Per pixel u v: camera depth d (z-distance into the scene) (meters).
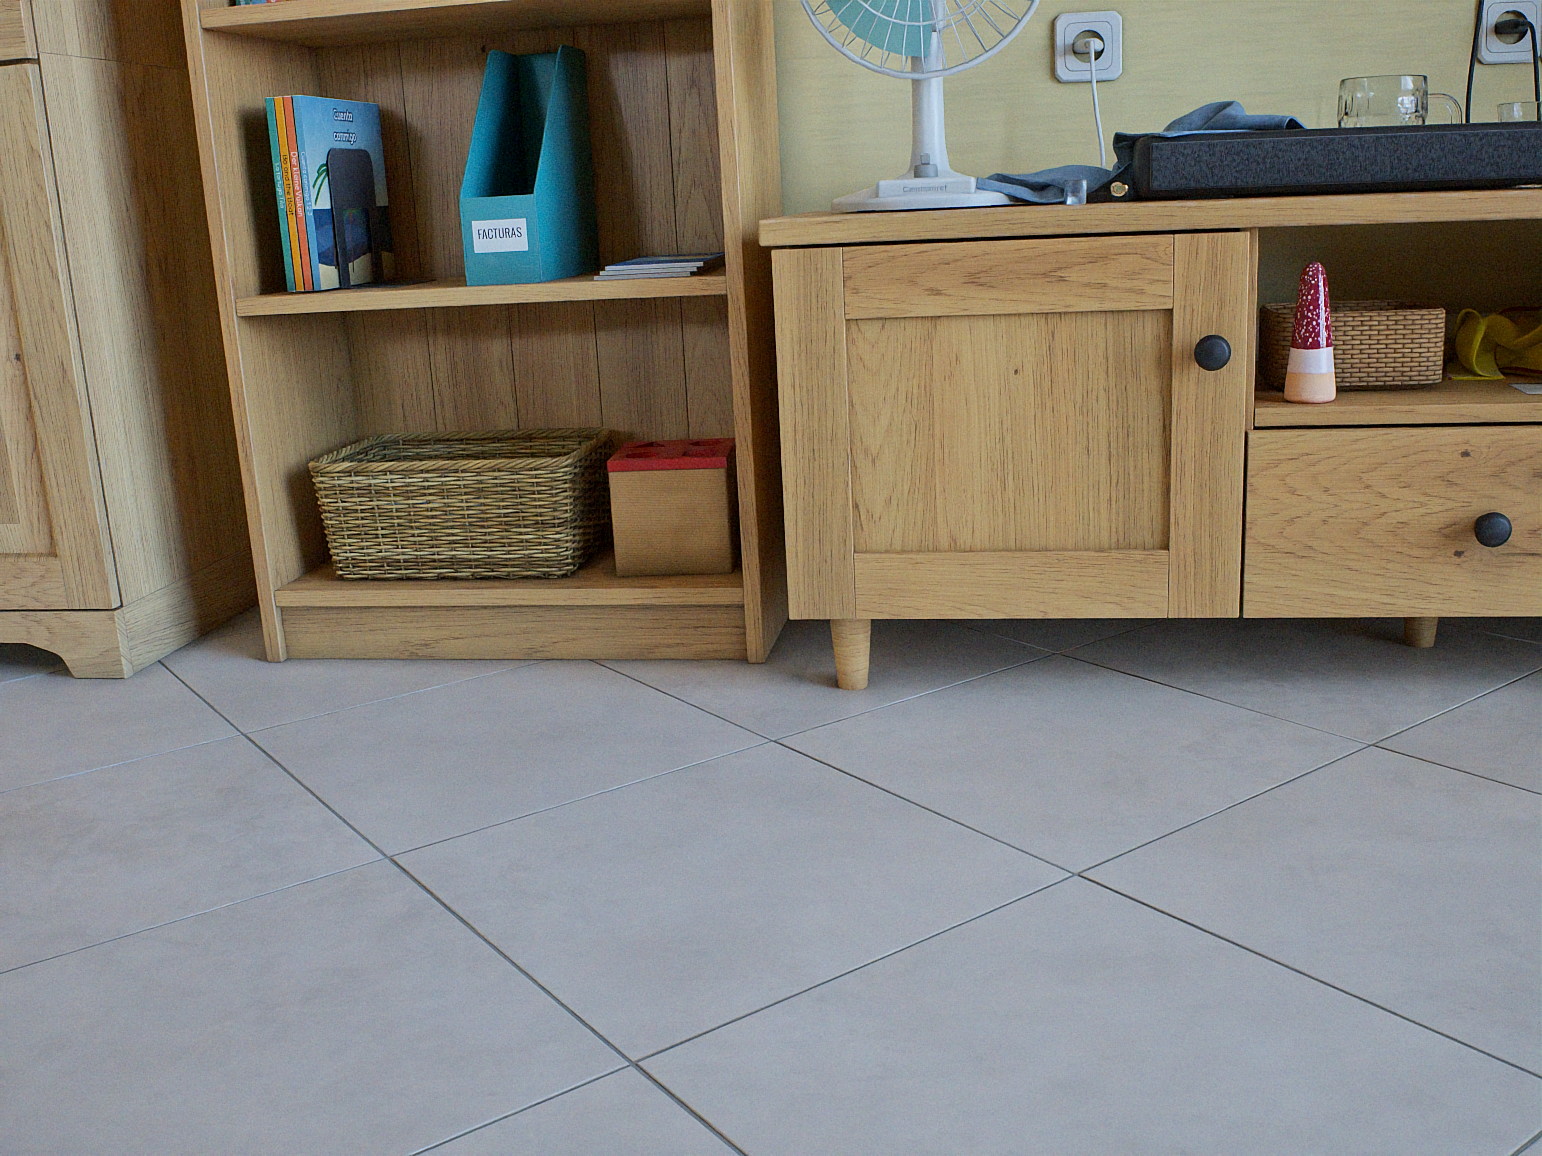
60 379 1.690
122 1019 1.011
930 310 1.454
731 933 1.096
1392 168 1.414
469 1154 0.851
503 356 1.971
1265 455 1.440
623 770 1.420
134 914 1.167
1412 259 1.787
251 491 1.763
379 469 1.758
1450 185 1.419
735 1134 0.858
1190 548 1.475
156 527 1.847
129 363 1.790
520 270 1.671
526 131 1.869
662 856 1.230
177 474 1.895
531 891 1.178
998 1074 0.904
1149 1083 0.885
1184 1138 0.832
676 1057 0.939
